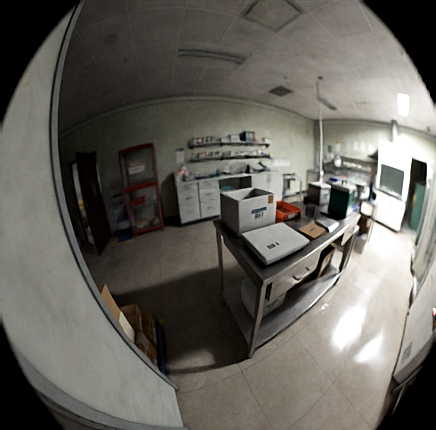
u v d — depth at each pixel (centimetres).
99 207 261.4
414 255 79.0
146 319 97.6
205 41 115.1
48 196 15.9
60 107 94.5
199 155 330.2
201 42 116.0
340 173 408.6
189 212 320.3
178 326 125.4
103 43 53.6
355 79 108.5
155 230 327.7
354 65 79.6
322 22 44.1
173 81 211.1
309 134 469.5
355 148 318.3
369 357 49.6
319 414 36.1
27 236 8.5
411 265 86.8
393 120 128.9
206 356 98.9
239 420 50.3
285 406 52.6
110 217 301.5
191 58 151.4
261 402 60.2
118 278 182.1
